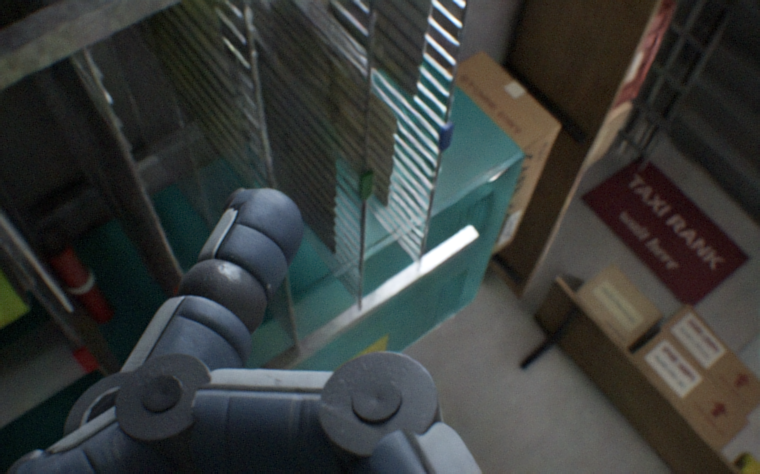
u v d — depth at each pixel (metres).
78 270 1.174
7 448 1.508
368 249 1.784
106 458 0.109
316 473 0.108
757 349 3.502
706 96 3.669
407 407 0.106
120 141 0.703
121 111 1.562
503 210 2.156
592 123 2.340
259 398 0.111
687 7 3.272
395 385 0.108
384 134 1.347
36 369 1.167
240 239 0.152
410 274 1.546
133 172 0.749
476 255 2.316
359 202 1.838
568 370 3.437
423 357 3.443
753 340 3.525
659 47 3.201
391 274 1.953
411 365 0.111
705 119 3.848
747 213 3.905
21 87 1.343
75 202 1.613
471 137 1.949
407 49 1.115
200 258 0.154
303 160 1.311
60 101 1.186
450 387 3.377
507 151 1.932
